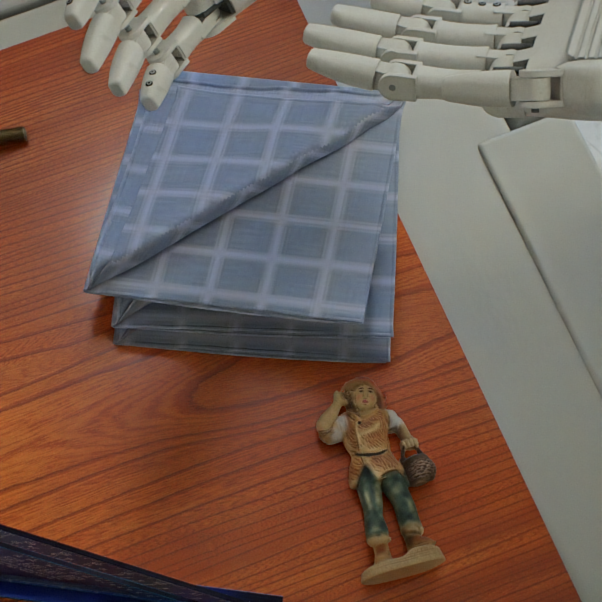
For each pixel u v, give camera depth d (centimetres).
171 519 104.0
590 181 111.9
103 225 106.9
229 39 114.9
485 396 107.2
